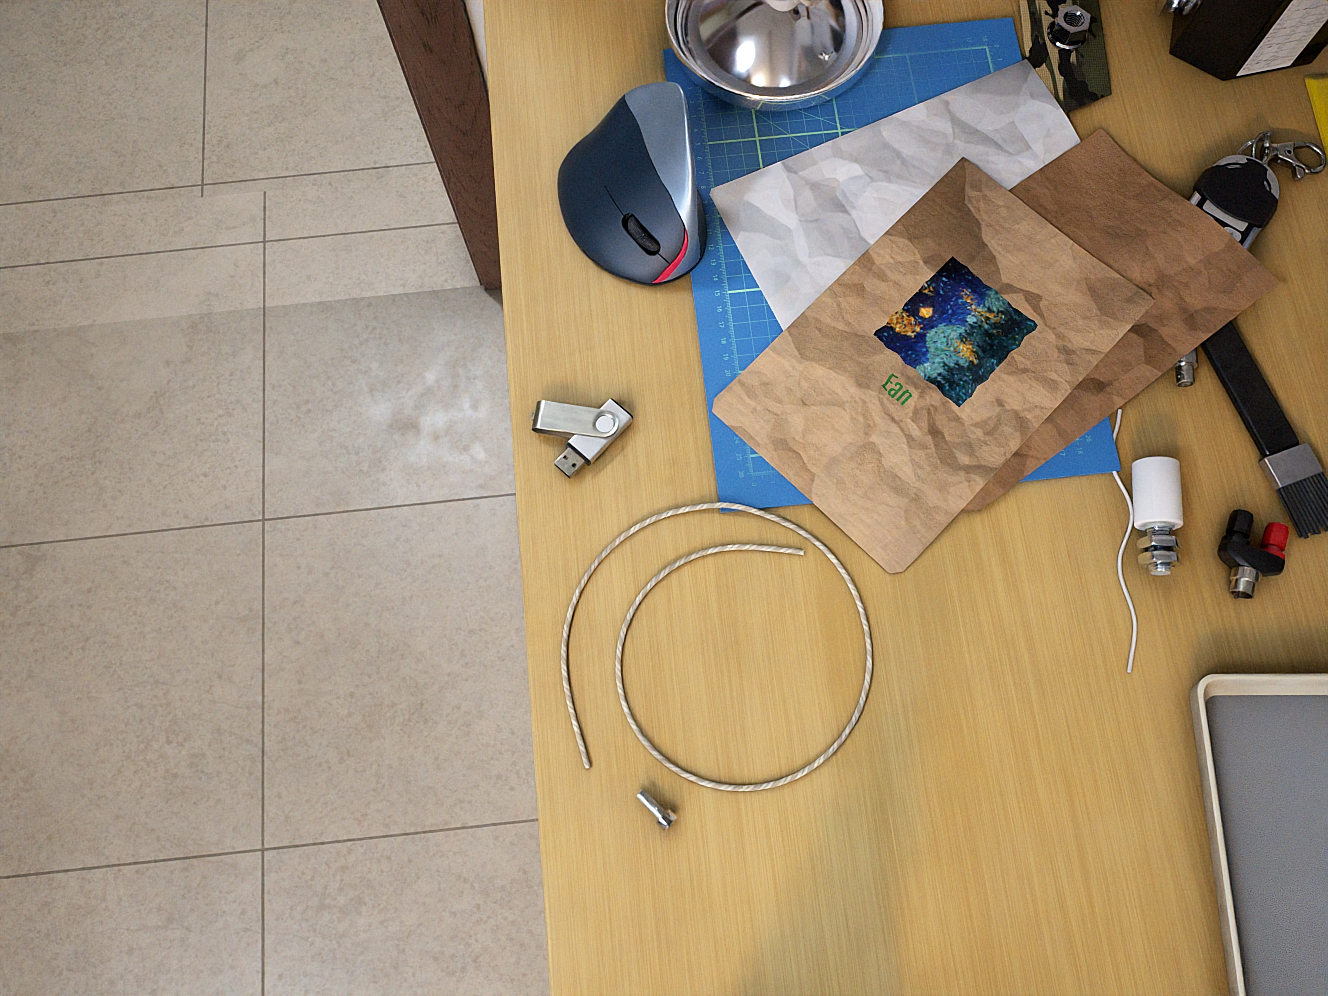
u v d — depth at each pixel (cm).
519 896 123.2
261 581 134.0
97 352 143.2
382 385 141.6
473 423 139.9
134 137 152.9
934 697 55.4
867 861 53.1
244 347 143.3
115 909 123.0
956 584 57.1
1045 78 65.8
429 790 126.6
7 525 136.4
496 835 125.1
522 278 62.5
